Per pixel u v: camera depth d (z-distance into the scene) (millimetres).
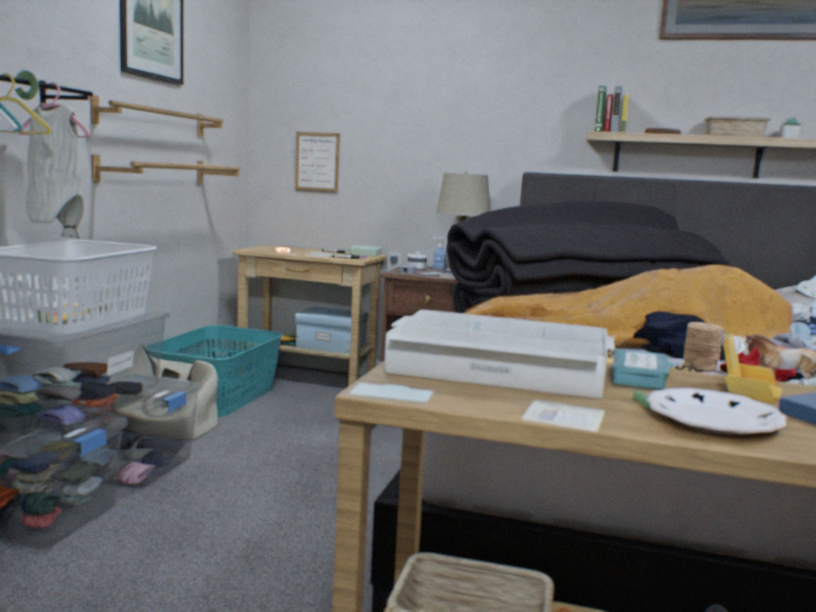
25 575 1912
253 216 4029
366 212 3848
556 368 1169
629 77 3401
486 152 3631
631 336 2301
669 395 1136
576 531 1537
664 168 3419
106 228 2941
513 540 1550
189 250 3531
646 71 3377
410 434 1489
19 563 1967
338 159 3836
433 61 3635
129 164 3040
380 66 3711
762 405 1101
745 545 1478
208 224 3673
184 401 2568
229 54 3709
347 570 1157
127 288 2352
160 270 3320
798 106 3231
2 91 2389
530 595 1379
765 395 1191
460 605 1414
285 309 4061
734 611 1446
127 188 3043
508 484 1595
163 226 3310
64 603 1801
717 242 3307
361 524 1149
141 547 2082
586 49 3433
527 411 1078
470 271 2933
